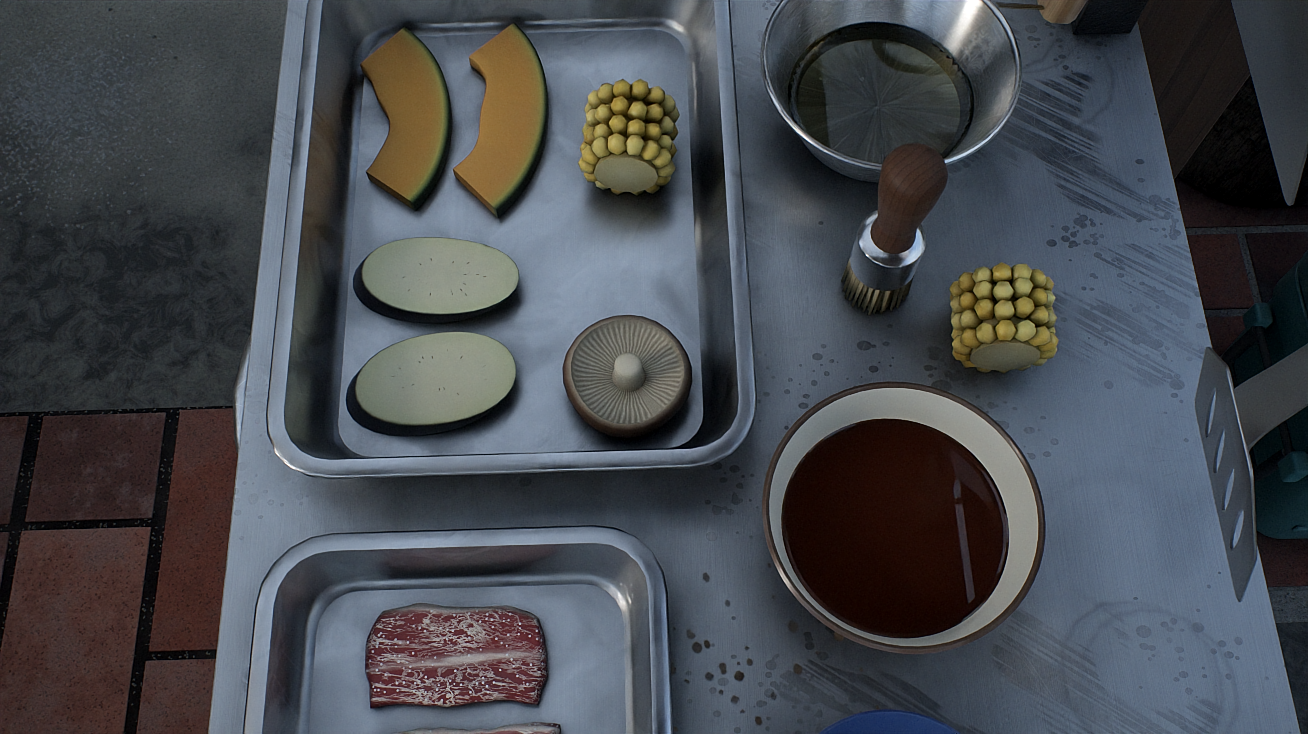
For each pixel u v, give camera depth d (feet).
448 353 1.779
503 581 1.681
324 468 1.626
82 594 4.083
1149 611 1.671
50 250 4.605
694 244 1.886
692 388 1.793
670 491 1.745
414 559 1.639
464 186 1.931
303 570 1.624
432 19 2.036
